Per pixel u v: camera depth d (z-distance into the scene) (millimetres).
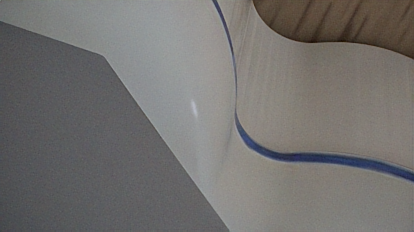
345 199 98
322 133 113
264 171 101
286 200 98
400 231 97
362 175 101
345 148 110
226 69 95
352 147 110
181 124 90
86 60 62
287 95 120
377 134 113
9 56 56
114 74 62
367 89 121
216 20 95
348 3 130
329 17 131
